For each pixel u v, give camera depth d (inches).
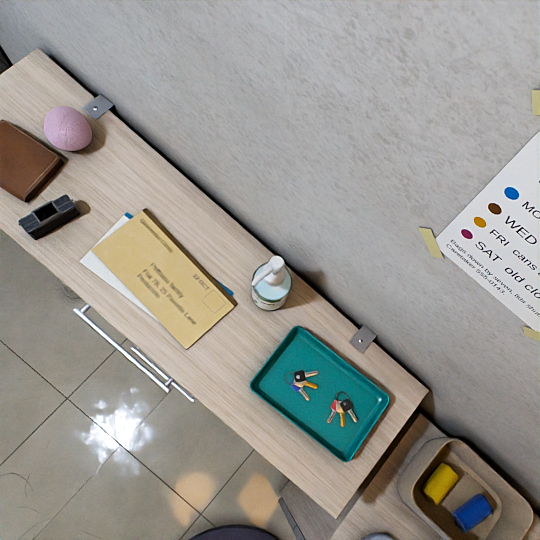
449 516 35.79
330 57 14.58
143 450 62.36
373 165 17.35
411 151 15.40
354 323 32.73
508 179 13.50
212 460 63.77
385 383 31.07
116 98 30.01
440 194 16.08
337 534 34.18
